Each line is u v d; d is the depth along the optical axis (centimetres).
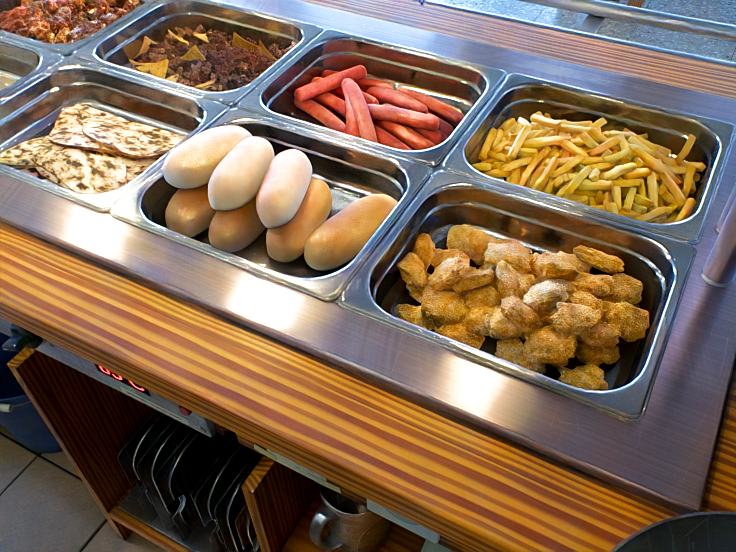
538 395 67.9
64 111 113.5
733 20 305.5
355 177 97.9
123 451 123.6
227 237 88.0
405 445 65.9
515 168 94.4
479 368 70.3
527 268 81.2
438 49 114.4
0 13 134.7
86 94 114.8
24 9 132.4
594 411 66.5
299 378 71.5
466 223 92.4
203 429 83.7
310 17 123.2
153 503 130.9
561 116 106.7
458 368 70.3
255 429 68.9
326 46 117.0
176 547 138.6
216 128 95.3
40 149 104.3
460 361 70.9
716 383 68.3
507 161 98.0
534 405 67.1
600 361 76.0
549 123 97.7
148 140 105.4
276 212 84.2
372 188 97.5
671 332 72.8
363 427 67.3
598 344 74.6
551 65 109.9
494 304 78.9
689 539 57.7
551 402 67.3
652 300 82.1
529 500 61.8
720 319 73.8
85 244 84.5
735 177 89.7
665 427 65.1
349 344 72.8
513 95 105.7
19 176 93.0
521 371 69.1
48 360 114.6
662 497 60.6
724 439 65.5
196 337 75.6
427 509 61.9
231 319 77.1
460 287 79.0
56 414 120.6
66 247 85.3
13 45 118.1
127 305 79.1
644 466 62.5
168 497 126.3
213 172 88.4
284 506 105.8
